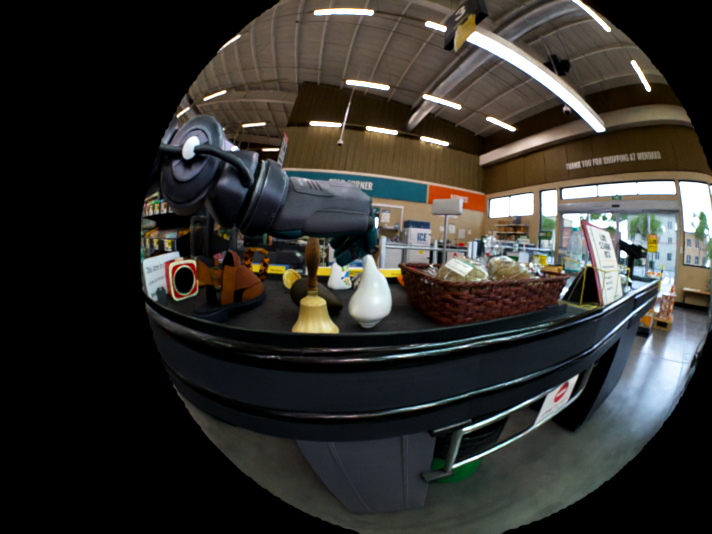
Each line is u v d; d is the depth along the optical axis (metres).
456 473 0.534
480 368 0.321
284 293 0.503
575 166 5.526
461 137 9.247
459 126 9.142
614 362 0.715
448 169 9.079
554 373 0.378
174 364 0.090
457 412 0.319
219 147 0.082
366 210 0.209
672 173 2.442
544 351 0.366
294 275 0.580
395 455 0.303
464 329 0.363
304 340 0.258
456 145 9.167
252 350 0.182
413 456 0.321
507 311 0.458
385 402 0.258
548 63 3.174
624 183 4.113
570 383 0.517
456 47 0.886
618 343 0.687
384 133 7.827
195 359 0.132
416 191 8.483
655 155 2.847
